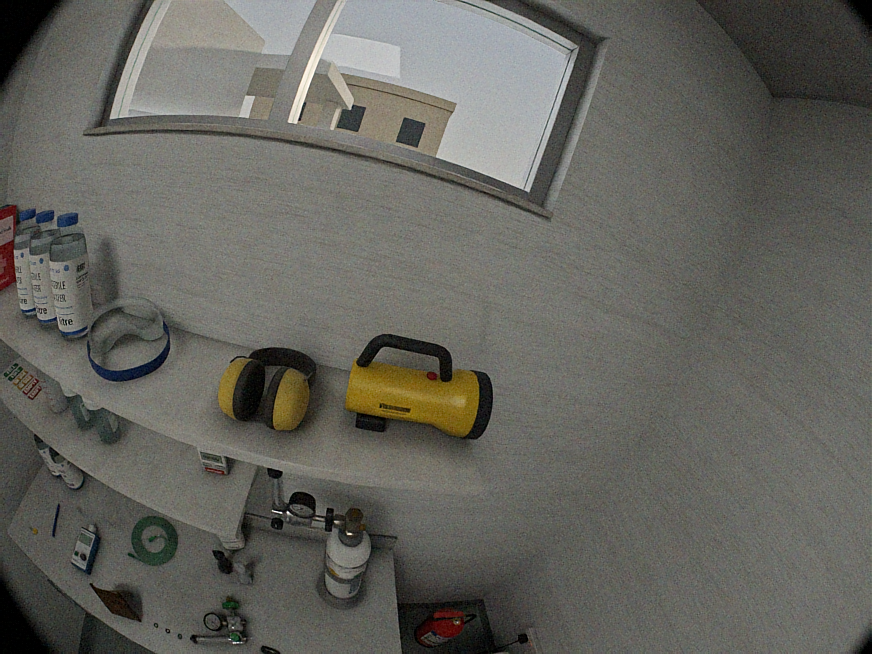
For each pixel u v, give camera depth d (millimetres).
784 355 446
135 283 390
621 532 777
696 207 524
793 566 240
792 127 360
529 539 1023
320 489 698
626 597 638
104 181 282
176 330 442
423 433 471
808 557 215
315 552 756
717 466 558
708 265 599
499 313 559
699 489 585
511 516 900
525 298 554
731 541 432
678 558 551
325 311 500
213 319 463
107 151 258
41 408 262
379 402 407
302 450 356
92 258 333
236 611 467
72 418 331
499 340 584
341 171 407
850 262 268
